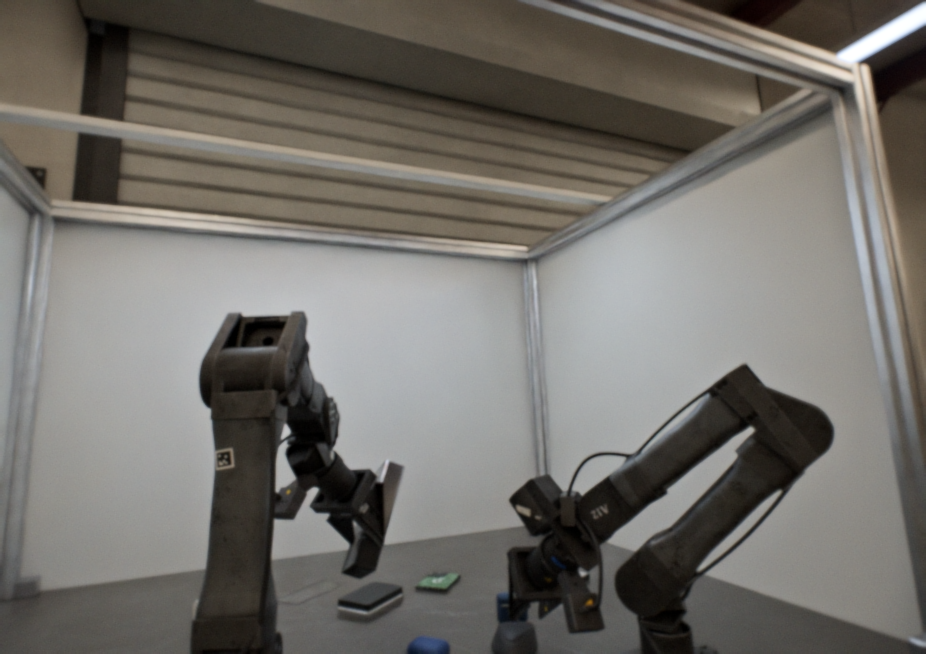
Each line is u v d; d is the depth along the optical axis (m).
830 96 0.889
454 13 1.829
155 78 1.701
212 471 1.353
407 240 1.639
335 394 1.506
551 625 0.902
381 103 2.008
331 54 1.830
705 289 1.159
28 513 1.197
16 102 1.576
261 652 0.465
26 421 1.192
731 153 1.092
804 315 0.956
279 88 1.852
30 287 1.239
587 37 2.069
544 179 2.255
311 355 1.499
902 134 3.657
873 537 0.842
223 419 0.508
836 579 0.891
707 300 1.153
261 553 0.488
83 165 1.613
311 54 1.826
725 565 1.089
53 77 1.627
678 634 0.626
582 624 0.653
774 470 0.572
